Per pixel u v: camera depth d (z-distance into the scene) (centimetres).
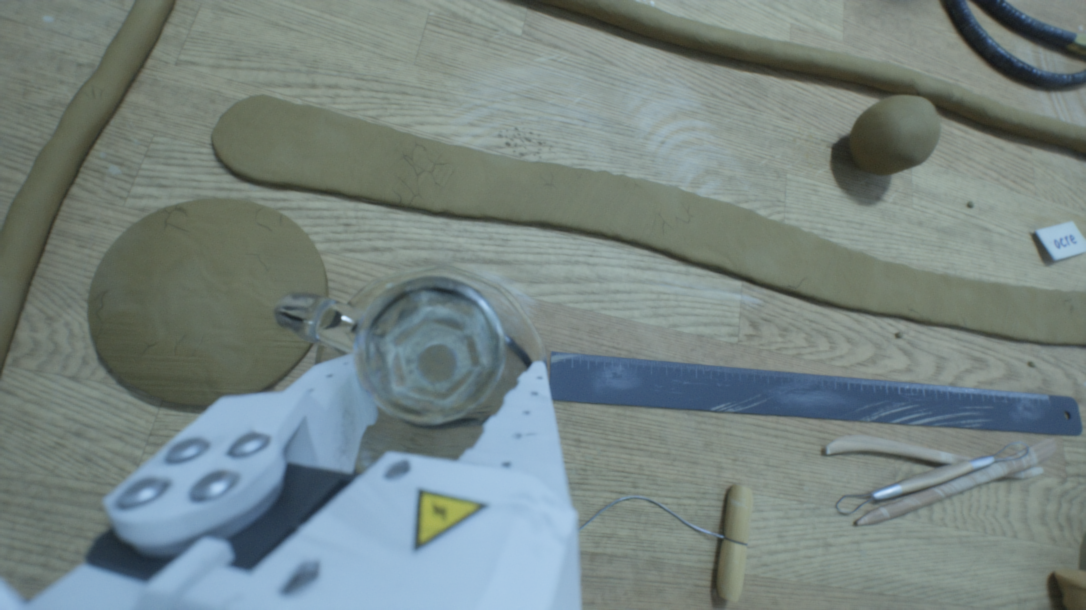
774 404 28.9
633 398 27.2
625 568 25.3
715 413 28.2
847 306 31.2
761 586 26.5
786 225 31.4
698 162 31.8
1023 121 36.9
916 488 28.6
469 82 29.7
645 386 27.5
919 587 28.4
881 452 29.5
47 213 22.7
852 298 31.3
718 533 26.7
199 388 22.4
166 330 22.6
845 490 28.8
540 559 5.9
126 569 6.2
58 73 24.9
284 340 23.6
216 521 6.4
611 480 26.1
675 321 29.0
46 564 20.5
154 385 22.1
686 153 31.8
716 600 25.9
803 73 35.4
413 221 27.0
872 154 31.6
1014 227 36.4
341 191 26.1
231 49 27.1
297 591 5.3
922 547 29.0
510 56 30.7
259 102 26.1
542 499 6.7
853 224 33.3
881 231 33.7
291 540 6.0
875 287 31.8
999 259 35.3
